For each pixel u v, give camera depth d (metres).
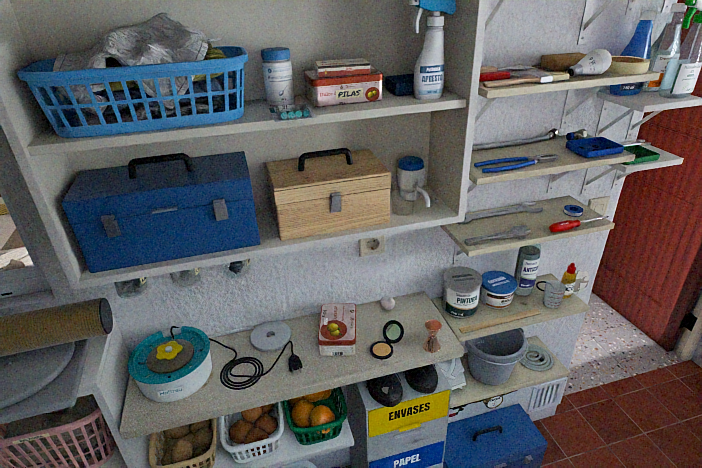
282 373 1.223
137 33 0.830
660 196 2.317
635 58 1.146
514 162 1.191
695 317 2.294
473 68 0.961
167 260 1.003
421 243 1.415
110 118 0.873
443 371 1.554
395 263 1.425
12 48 0.825
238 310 1.345
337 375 1.212
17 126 0.792
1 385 0.974
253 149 1.111
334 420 1.364
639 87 1.268
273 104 0.993
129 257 0.974
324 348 1.256
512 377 1.620
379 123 1.170
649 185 2.366
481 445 1.802
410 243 1.403
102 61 0.792
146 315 1.267
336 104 0.988
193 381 1.152
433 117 1.185
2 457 1.095
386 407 1.333
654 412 2.129
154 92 0.840
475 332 1.393
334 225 1.079
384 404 1.308
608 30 1.237
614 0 1.199
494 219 1.361
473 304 1.430
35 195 0.843
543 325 1.783
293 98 1.005
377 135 1.184
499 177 1.125
